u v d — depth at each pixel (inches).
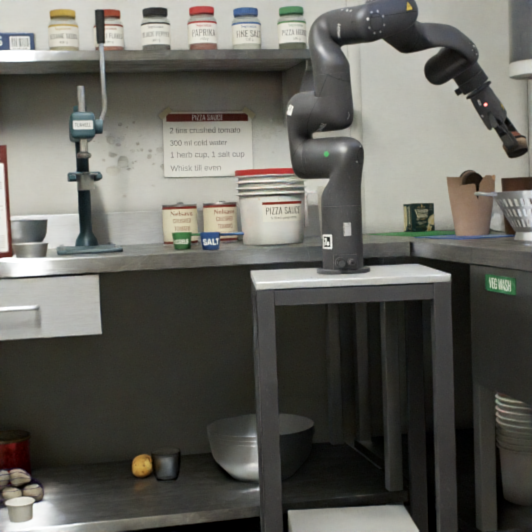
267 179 108.66
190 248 108.11
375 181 133.04
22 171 123.64
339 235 94.04
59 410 126.25
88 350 126.56
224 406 130.59
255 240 109.99
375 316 134.12
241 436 121.85
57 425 126.30
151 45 118.54
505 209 100.20
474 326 92.56
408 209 127.25
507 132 104.99
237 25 120.73
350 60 131.26
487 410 94.30
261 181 108.52
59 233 123.98
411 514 104.73
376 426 135.05
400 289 89.00
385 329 107.75
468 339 137.06
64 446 126.63
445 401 89.78
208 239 103.85
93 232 124.83
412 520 97.55
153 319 128.02
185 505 106.72
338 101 92.81
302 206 111.08
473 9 134.46
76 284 100.23
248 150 129.08
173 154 127.13
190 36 119.28
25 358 125.01
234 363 130.53
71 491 113.61
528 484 101.55
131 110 125.93
